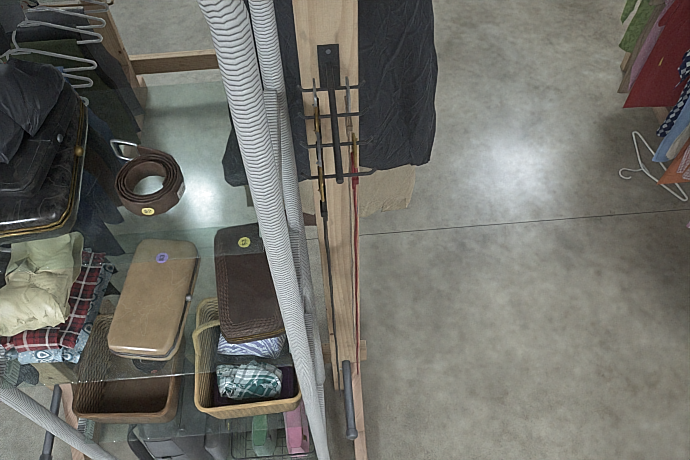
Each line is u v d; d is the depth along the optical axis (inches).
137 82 111.61
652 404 82.18
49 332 42.91
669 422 80.80
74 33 78.65
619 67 118.19
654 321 88.82
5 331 41.48
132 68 109.21
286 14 40.62
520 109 112.71
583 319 89.31
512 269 94.22
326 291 59.73
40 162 30.49
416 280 93.61
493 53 121.26
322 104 38.64
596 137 108.51
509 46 122.28
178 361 57.40
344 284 58.81
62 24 80.96
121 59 106.02
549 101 113.65
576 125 110.19
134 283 45.58
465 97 114.76
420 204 101.45
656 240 96.40
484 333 88.52
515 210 100.28
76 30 75.47
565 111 112.15
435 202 101.59
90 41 77.02
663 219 98.55
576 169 104.65
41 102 31.10
